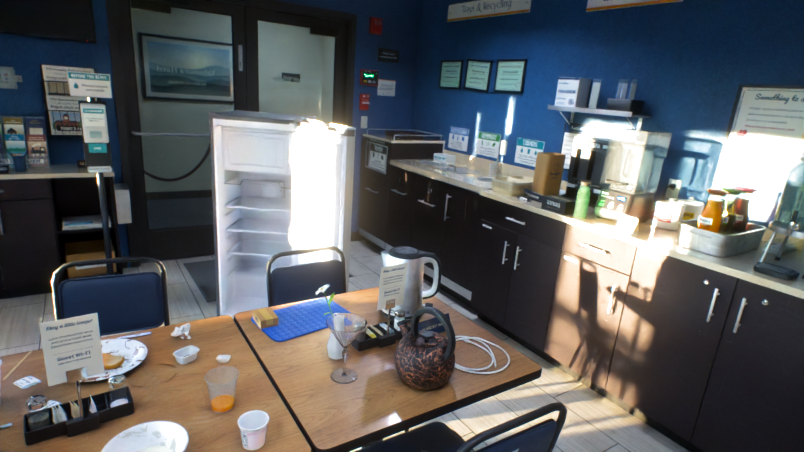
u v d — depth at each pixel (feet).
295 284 6.543
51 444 3.402
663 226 8.180
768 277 6.136
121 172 11.949
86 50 10.909
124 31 11.396
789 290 5.865
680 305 7.056
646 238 7.529
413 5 15.074
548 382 8.967
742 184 8.182
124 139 11.755
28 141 10.472
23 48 10.320
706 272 6.712
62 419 3.506
